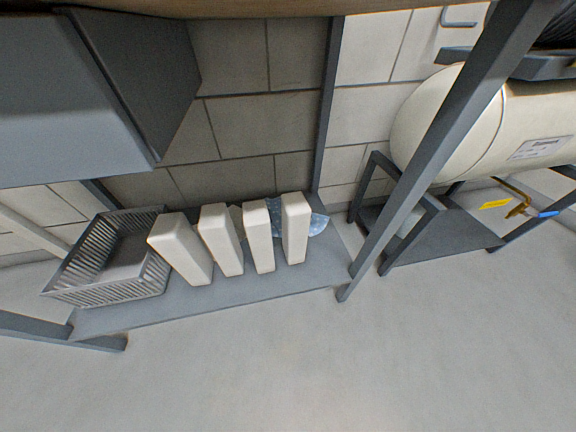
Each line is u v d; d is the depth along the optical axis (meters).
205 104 0.599
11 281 0.881
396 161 0.627
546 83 0.397
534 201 1.135
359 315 0.745
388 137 0.828
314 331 0.710
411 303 0.772
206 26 0.475
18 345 0.700
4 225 0.732
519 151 0.444
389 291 0.809
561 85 0.402
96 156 0.180
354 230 1.051
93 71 0.142
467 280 0.835
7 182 0.181
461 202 1.192
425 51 0.612
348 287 0.650
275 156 0.787
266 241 0.487
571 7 0.317
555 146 0.457
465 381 0.602
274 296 0.572
